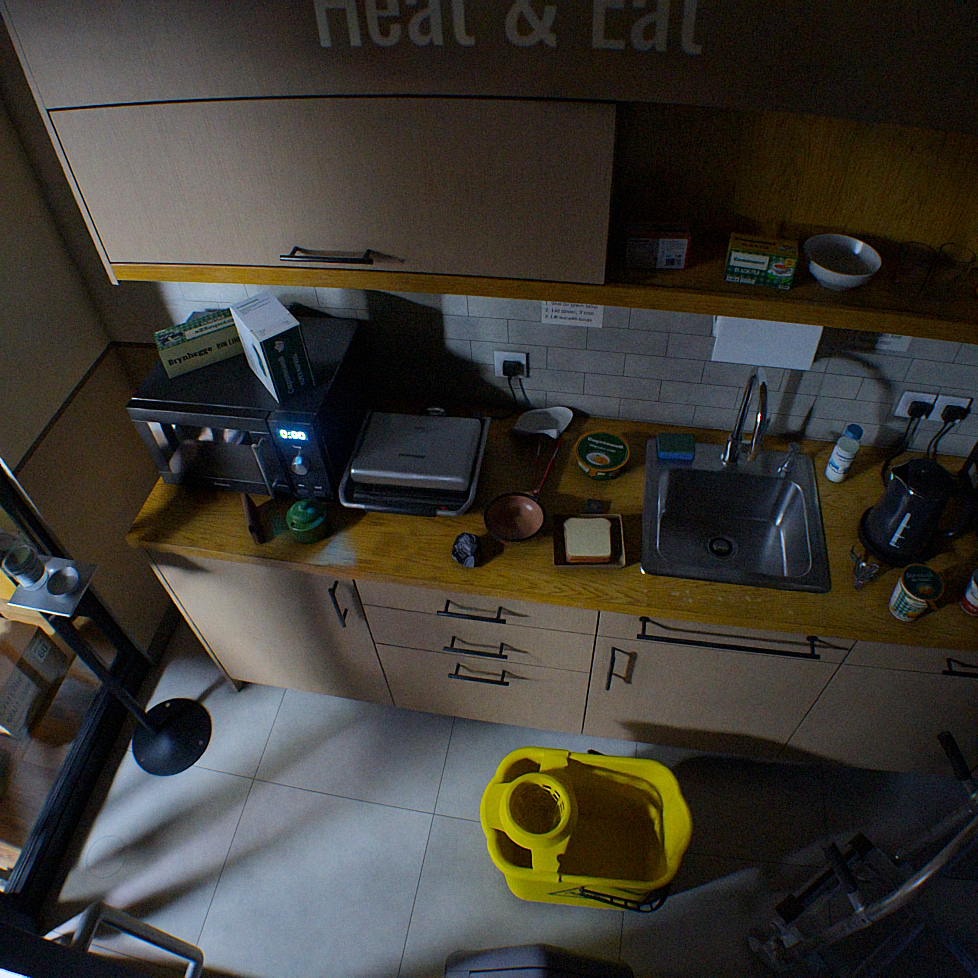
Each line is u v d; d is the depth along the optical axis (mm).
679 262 1490
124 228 1531
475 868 2111
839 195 1451
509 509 1789
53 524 1991
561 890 1854
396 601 1848
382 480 1771
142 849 2162
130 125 1341
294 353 1630
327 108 1264
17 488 1860
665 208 1553
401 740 2383
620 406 1990
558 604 1683
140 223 1515
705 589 1655
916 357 1692
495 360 1937
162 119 1323
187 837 2187
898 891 1216
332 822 2214
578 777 1977
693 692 1938
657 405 1964
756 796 2205
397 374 2047
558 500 1843
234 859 2143
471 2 1091
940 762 2033
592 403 2001
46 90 1302
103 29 1199
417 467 1761
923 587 1504
